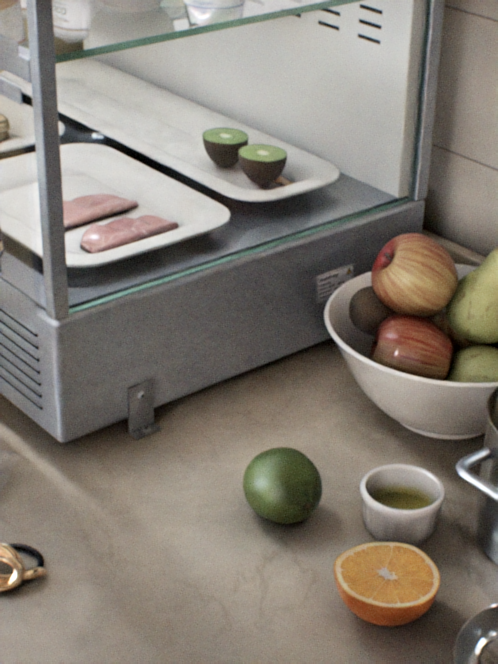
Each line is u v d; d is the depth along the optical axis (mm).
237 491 1135
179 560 1051
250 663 949
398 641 972
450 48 1347
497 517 1031
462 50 1335
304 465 1073
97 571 1037
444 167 1405
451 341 1224
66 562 1046
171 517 1101
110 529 1085
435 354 1169
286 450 1085
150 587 1021
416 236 1182
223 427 1224
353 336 1256
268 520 1099
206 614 995
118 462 1170
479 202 1380
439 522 1101
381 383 1148
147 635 973
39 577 1029
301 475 1065
